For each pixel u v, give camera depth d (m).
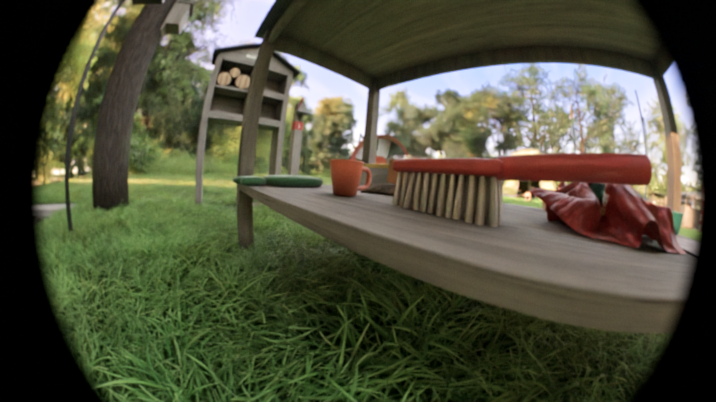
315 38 0.513
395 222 0.152
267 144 21.638
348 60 0.663
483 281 0.071
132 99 0.501
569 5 0.126
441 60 0.580
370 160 0.839
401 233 0.121
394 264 0.106
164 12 0.399
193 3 0.536
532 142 14.326
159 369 0.080
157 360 0.084
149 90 4.649
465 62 0.519
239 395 0.108
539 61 0.346
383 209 0.216
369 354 0.183
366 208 0.213
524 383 0.102
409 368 0.176
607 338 0.092
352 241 0.131
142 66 0.477
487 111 15.498
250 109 0.462
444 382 0.143
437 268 0.088
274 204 0.241
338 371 0.161
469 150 17.263
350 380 0.161
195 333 0.170
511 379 0.131
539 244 0.098
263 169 21.016
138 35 0.318
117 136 0.456
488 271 0.070
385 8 0.368
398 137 22.923
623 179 0.057
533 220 0.198
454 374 0.154
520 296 0.059
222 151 14.584
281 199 0.228
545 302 0.050
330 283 0.429
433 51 0.544
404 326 0.282
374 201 0.287
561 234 0.123
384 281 0.416
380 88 0.798
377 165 0.587
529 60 0.366
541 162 0.115
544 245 0.095
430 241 0.106
